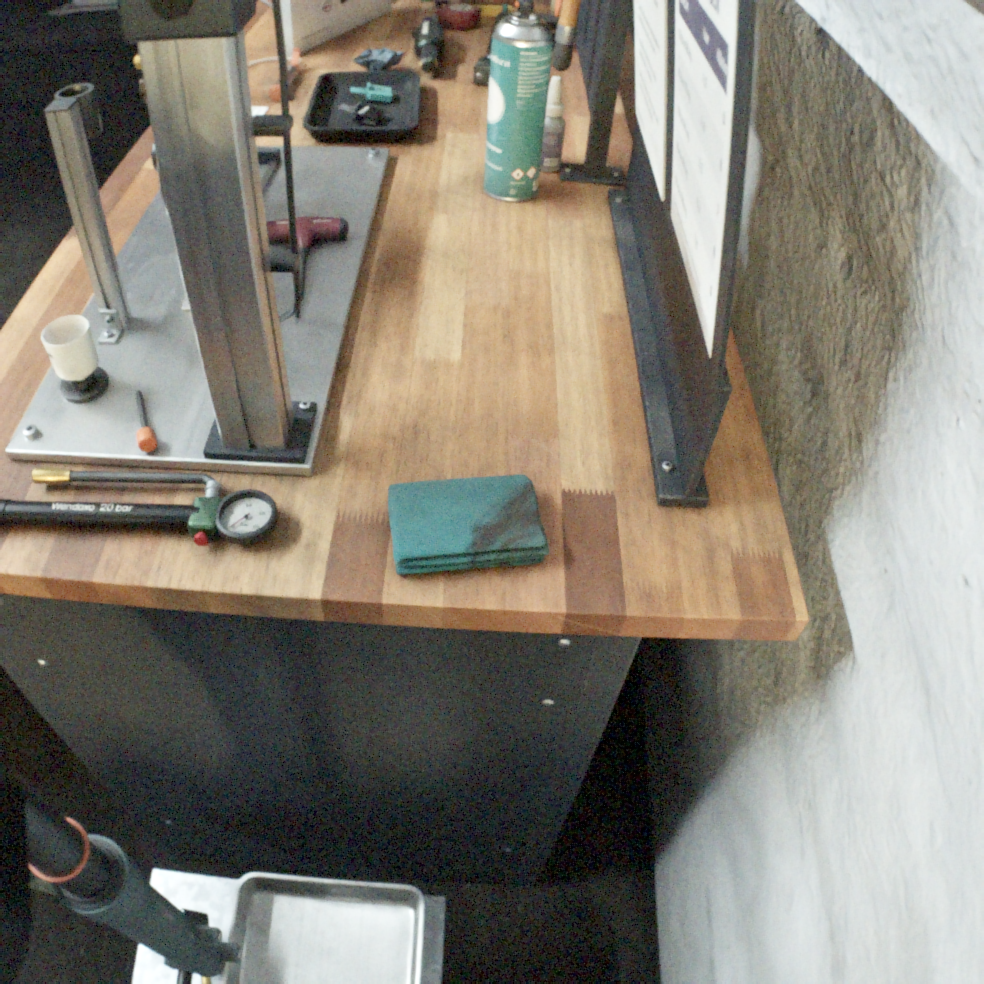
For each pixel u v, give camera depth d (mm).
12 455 617
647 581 583
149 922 469
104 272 671
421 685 694
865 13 480
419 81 1096
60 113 555
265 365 555
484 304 786
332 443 654
